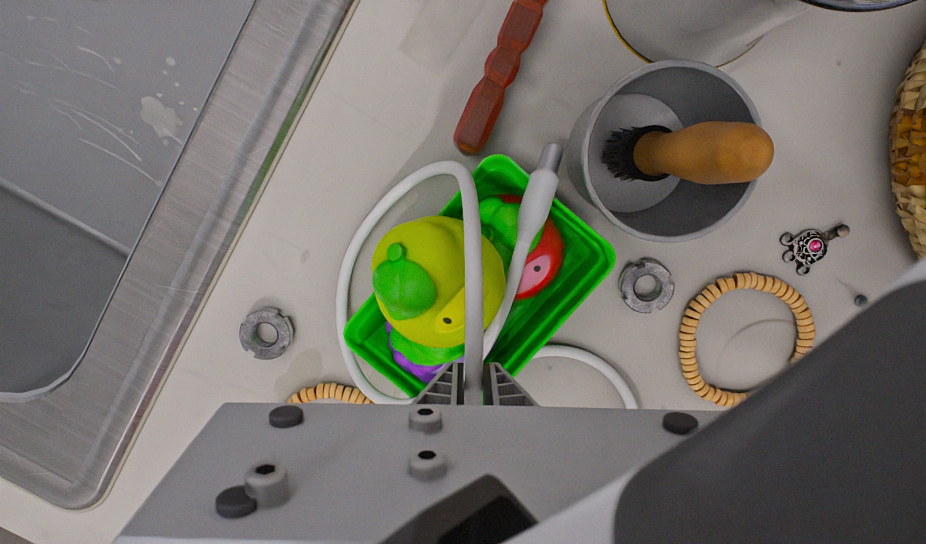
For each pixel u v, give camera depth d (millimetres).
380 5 339
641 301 353
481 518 75
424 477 105
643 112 343
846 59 339
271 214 357
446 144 349
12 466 379
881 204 350
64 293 507
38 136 601
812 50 339
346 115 348
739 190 279
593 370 368
